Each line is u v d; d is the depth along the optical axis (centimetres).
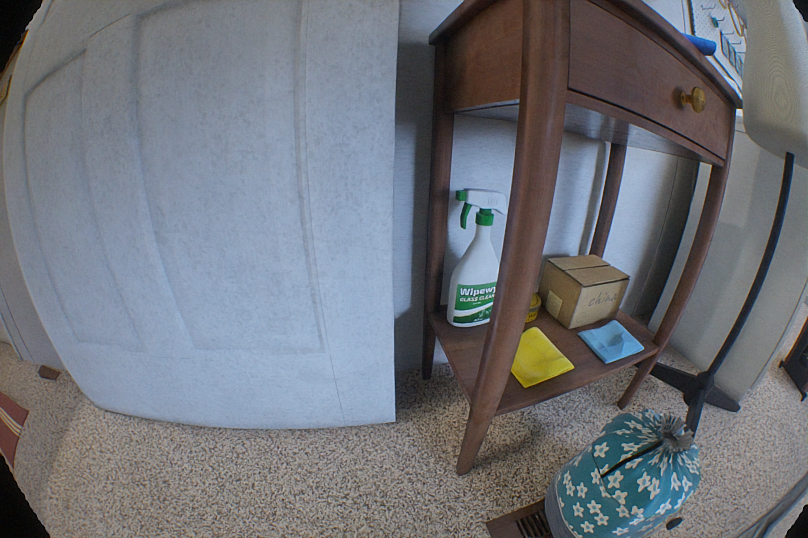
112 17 14.3
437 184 48.7
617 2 16.1
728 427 41.3
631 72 20.2
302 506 38.2
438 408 62.2
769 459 24.3
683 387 52.0
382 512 39.3
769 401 41.1
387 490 43.1
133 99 22.3
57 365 42.8
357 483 44.0
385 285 41.7
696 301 67.7
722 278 57.8
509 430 56.2
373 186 35.3
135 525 21.2
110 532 15.6
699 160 34.8
